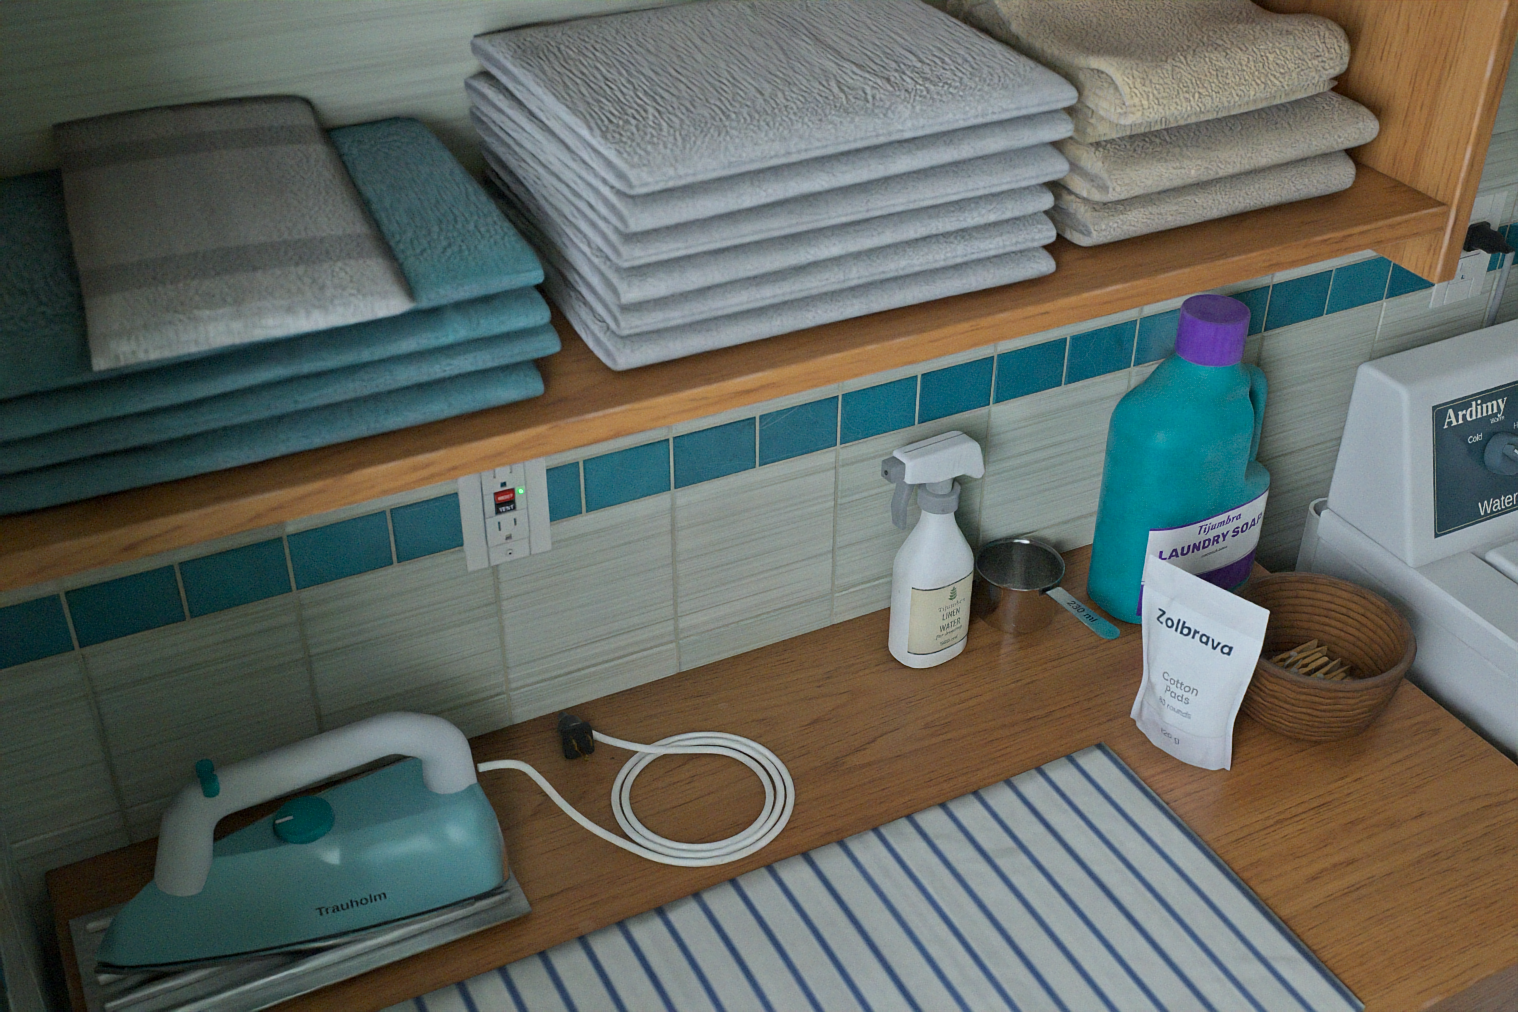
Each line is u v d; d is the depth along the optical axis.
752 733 1.388
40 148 1.002
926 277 1.015
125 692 1.210
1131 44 1.091
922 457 1.344
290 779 1.125
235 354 0.836
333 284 0.825
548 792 1.251
